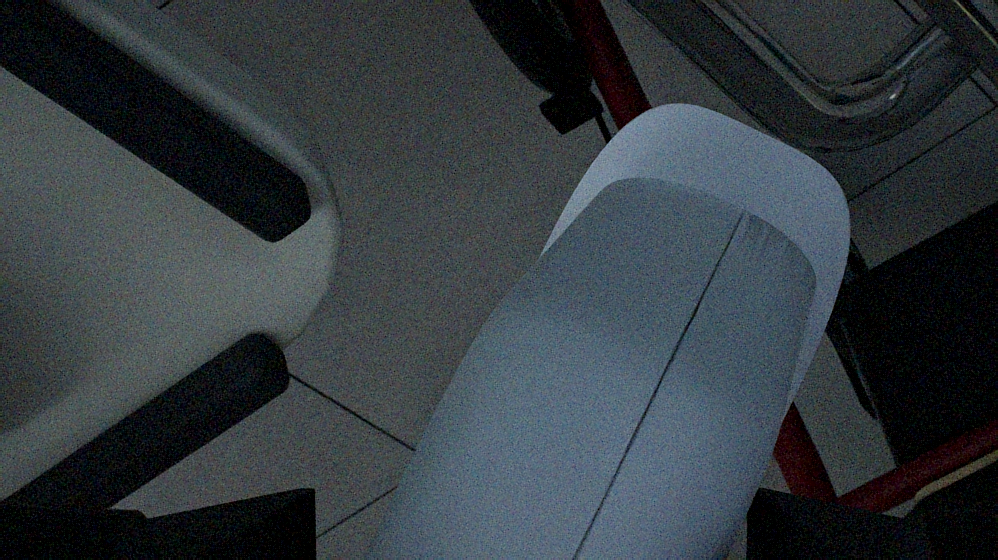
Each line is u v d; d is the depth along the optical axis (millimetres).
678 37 716
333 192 517
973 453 1571
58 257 505
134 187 494
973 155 2150
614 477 227
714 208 314
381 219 2048
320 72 1907
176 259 513
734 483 231
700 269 277
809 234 328
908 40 772
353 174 2000
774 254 307
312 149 508
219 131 480
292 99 1922
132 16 468
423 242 2081
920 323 1666
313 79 1911
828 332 2001
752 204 328
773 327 272
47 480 551
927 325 1662
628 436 227
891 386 1655
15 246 500
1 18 438
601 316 240
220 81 485
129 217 501
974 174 2170
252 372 528
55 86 453
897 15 1998
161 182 495
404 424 2264
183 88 477
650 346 237
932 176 2160
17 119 474
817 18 1980
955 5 627
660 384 232
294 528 243
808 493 1605
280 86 1909
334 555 2396
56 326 520
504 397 229
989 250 1665
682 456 227
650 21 712
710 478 228
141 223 503
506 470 225
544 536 223
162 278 516
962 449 1573
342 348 2163
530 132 2008
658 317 247
